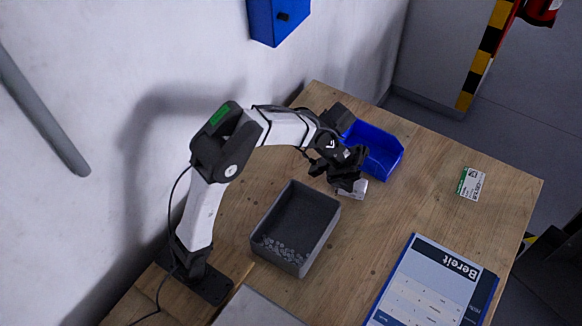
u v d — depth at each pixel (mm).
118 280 1012
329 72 1590
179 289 993
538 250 1858
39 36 582
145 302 995
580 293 1743
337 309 976
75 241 826
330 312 972
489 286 991
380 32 1906
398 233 1081
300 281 1016
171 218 1095
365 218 1108
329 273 1025
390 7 1870
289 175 1190
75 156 699
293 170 1199
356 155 1030
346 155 1021
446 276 1008
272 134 813
